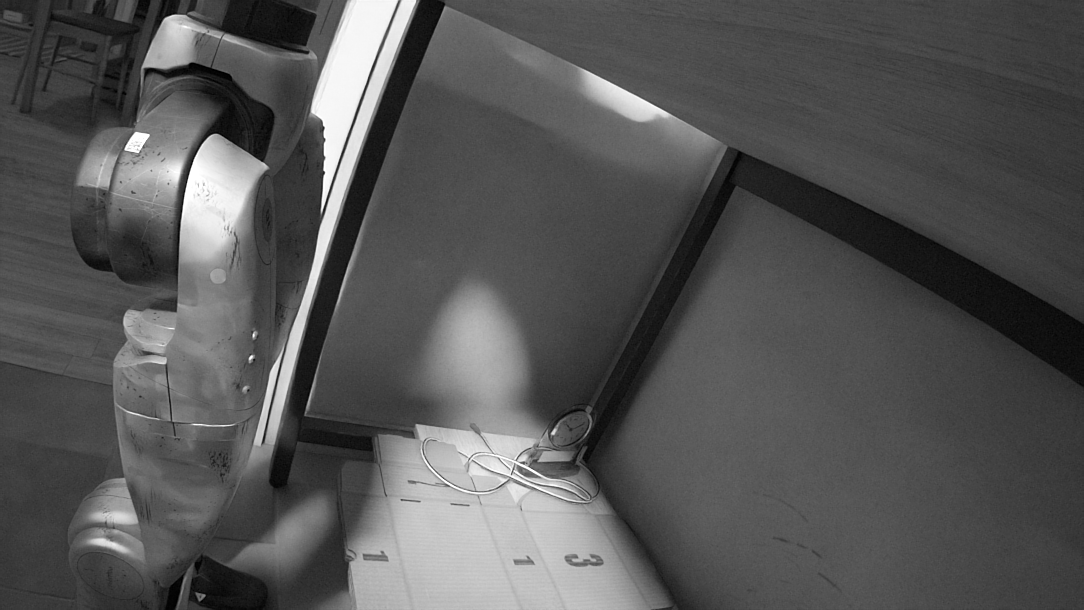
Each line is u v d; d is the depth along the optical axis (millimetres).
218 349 304
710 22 265
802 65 257
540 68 932
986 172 243
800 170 776
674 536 1029
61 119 2050
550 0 400
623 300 1238
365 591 665
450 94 899
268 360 358
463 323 1117
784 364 912
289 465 969
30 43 1869
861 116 290
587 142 1031
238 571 763
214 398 318
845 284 841
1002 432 592
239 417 335
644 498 1121
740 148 948
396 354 1093
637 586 884
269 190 326
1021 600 516
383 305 1034
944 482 643
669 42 364
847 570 728
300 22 359
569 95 974
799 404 870
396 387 1128
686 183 1154
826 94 286
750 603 851
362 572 690
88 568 359
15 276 1084
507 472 1059
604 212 1116
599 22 406
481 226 1034
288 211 500
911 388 714
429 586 718
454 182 975
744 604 860
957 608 580
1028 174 203
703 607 928
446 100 901
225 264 286
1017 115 156
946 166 282
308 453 1110
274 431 1069
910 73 184
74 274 1216
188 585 419
